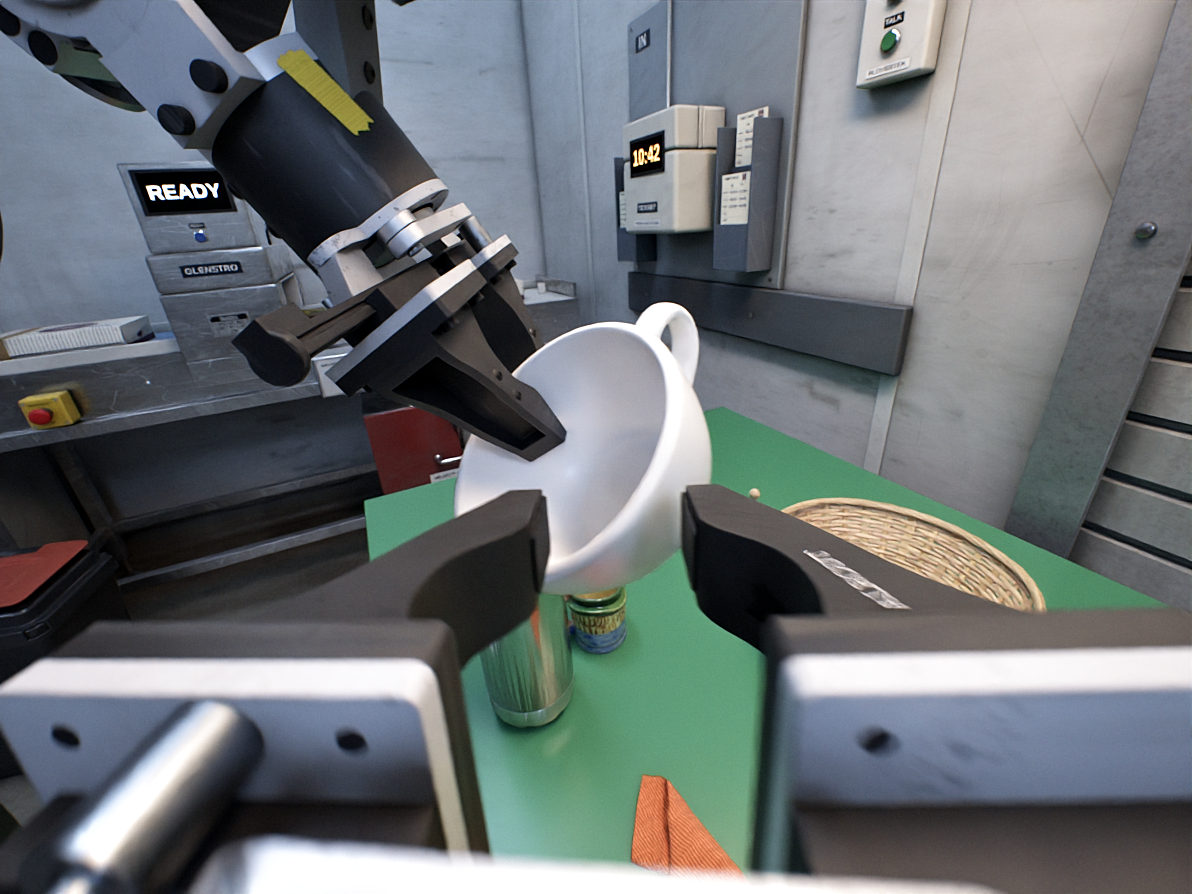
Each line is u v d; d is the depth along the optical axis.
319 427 2.049
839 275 0.898
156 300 1.673
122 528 1.729
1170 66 0.441
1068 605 0.509
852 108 0.804
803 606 0.076
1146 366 0.509
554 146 1.869
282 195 0.143
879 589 0.068
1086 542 0.605
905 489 0.737
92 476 1.758
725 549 0.091
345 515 2.124
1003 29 0.606
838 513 0.582
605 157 1.550
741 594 0.091
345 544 1.924
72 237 1.528
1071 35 0.553
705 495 0.108
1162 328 0.504
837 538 0.085
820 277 0.936
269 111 0.133
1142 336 0.500
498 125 1.963
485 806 0.366
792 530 0.089
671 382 0.140
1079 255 0.592
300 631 0.051
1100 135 0.551
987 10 0.616
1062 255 0.607
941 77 0.678
